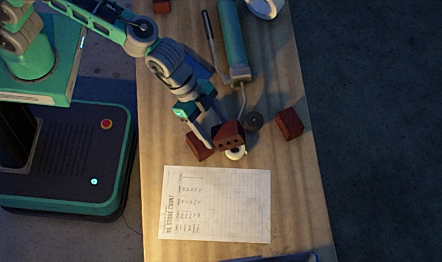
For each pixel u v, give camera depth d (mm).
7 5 1458
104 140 2411
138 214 2540
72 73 1819
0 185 2316
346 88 2840
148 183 1623
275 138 1691
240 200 1606
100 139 2412
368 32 2987
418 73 2884
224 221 1578
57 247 2471
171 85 1409
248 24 1866
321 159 2672
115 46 2920
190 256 1536
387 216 2560
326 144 2706
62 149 2389
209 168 1645
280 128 1695
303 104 1742
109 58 2888
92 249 2470
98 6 1361
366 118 2769
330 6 3055
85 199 2297
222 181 1629
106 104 2486
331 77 2865
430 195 2607
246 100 1704
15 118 2171
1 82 1773
